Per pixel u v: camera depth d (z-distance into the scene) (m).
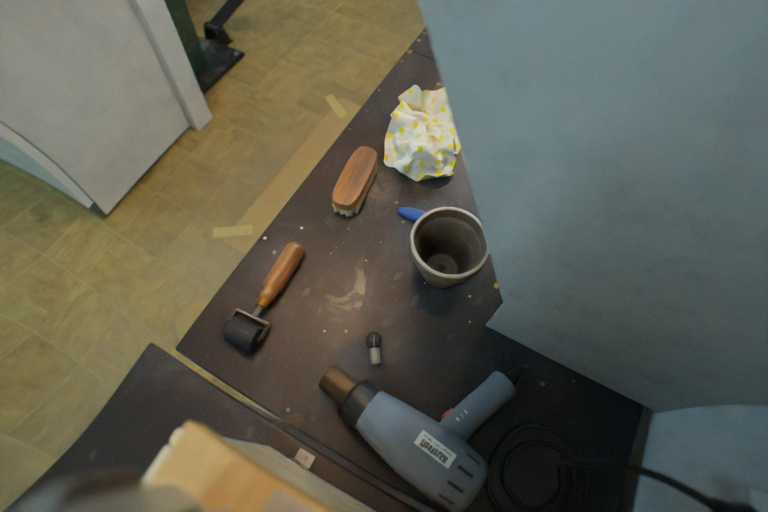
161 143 1.839
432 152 0.757
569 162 0.311
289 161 1.889
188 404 0.575
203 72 2.113
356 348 0.617
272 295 0.627
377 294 0.657
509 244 0.434
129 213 1.752
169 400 0.576
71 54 1.303
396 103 0.844
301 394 0.586
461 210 0.615
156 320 1.543
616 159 0.286
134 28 1.445
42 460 1.320
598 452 0.556
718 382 0.439
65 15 1.258
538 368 0.610
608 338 0.485
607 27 0.218
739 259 0.295
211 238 1.706
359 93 2.098
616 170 0.294
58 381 1.425
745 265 0.297
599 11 0.214
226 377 0.594
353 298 0.653
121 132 1.607
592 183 0.315
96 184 1.603
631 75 0.233
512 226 0.408
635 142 0.267
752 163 0.237
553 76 0.261
